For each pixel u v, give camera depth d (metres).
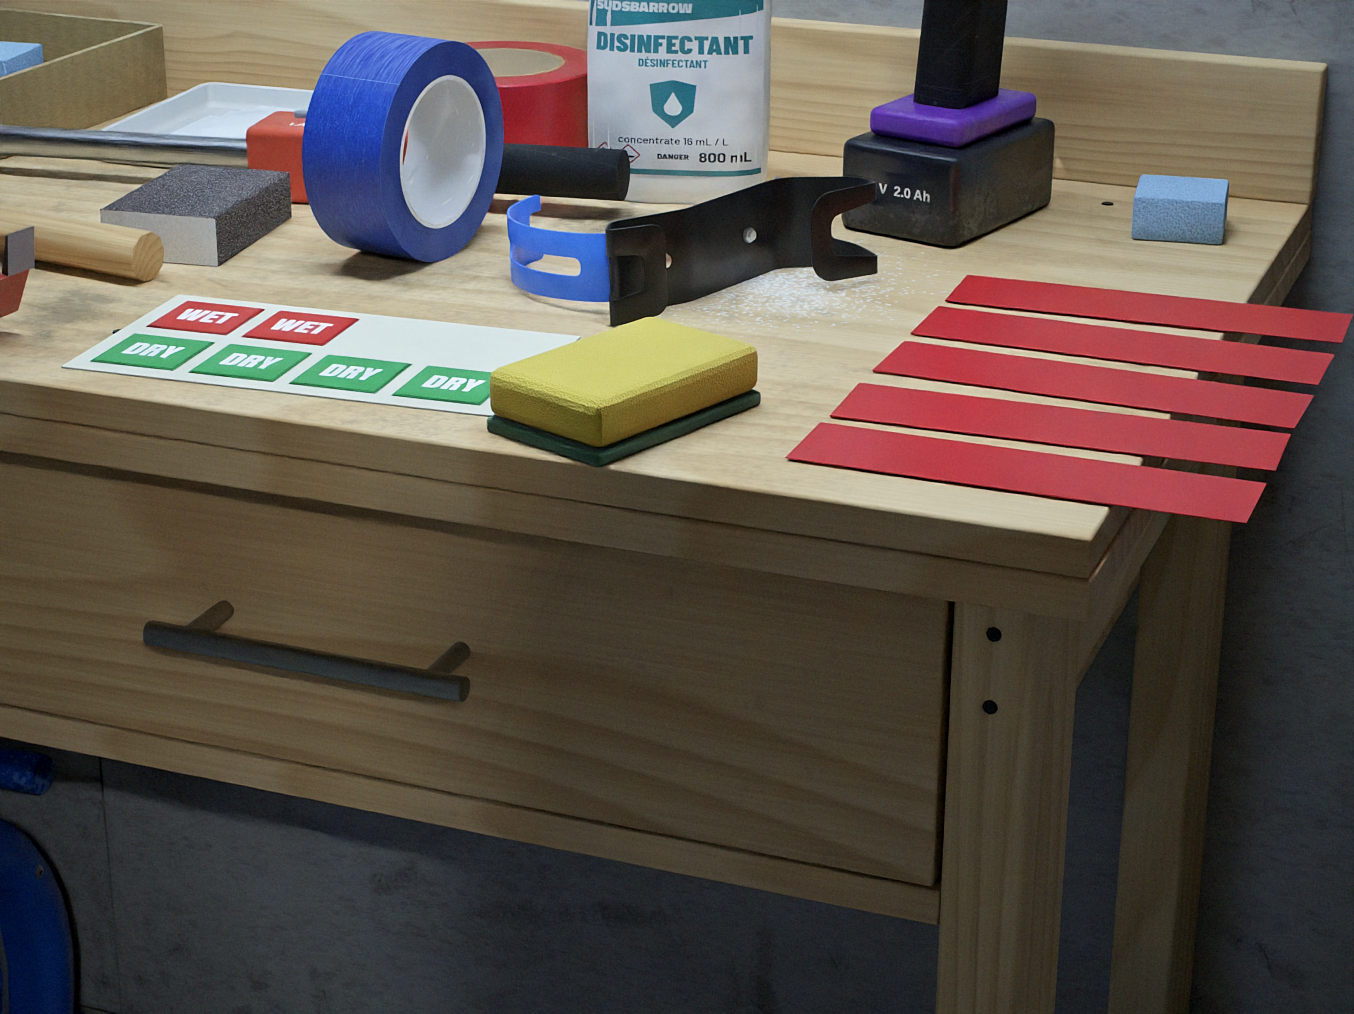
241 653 1.257
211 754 1.344
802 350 1.301
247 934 2.071
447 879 1.980
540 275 1.364
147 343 1.301
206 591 1.308
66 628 1.349
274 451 1.217
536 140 1.580
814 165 1.629
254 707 1.322
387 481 1.199
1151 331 1.331
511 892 1.962
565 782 1.268
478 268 1.427
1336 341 1.312
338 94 1.385
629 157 1.536
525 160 1.509
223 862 2.055
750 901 1.886
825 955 1.878
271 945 2.066
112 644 1.341
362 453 1.200
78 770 2.078
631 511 1.158
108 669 1.348
